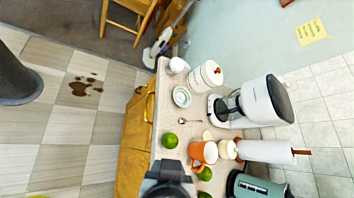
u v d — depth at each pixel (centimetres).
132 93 130.9
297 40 61.2
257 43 79.3
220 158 55.6
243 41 88.4
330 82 48.4
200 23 140.4
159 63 50.4
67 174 84.6
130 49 143.7
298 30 61.3
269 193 42.2
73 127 93.8
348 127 42.3
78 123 96.4
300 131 53.7
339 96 45.6
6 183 66.9
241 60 87.0
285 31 66.6
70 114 94.8
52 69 94.8
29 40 90.1
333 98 46.9
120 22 145.1
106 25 133.1
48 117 86.4
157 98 44.8
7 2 86.5
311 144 49.9
